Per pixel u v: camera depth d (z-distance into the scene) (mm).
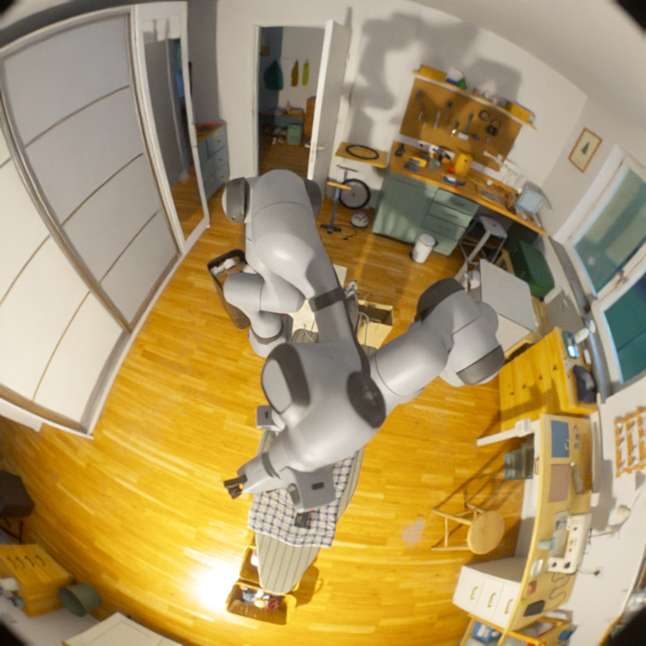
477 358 410
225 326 2095
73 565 810
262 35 2604
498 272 1532
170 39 926
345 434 279
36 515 916
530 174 2091
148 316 2056
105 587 809
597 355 1249
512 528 1349
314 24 1458
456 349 435
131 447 1490
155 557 1097
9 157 469
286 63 3183
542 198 1981
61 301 1124
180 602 931
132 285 1764
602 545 498
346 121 2326
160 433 1588
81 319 1328
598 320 1388
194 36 1560
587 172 1350
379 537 1374
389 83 1827
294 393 313
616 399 957
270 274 718
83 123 798
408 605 1058
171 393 1754
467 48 1292
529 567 666
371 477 1605
